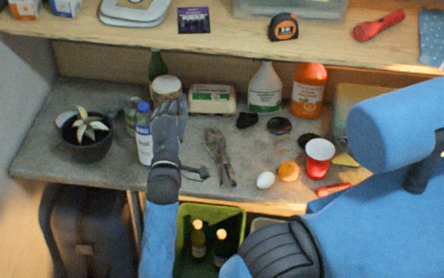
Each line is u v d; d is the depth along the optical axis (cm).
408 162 87.7
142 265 116.5
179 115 129.0
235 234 247.2
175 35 148.6
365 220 93.3
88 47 188.3
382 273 87.8
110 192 194.1
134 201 173.7
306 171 169.6
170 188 119.2
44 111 186.5
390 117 84.6
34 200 190.4
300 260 92.4
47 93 191.4
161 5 152.2
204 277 246.1
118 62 191.1
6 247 174.2
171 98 169.2
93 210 188.8
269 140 178.4
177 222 232.2
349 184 163.0
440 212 94.2
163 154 123.8
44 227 201.3
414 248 89.6
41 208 196.8
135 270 211.5
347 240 91.9
